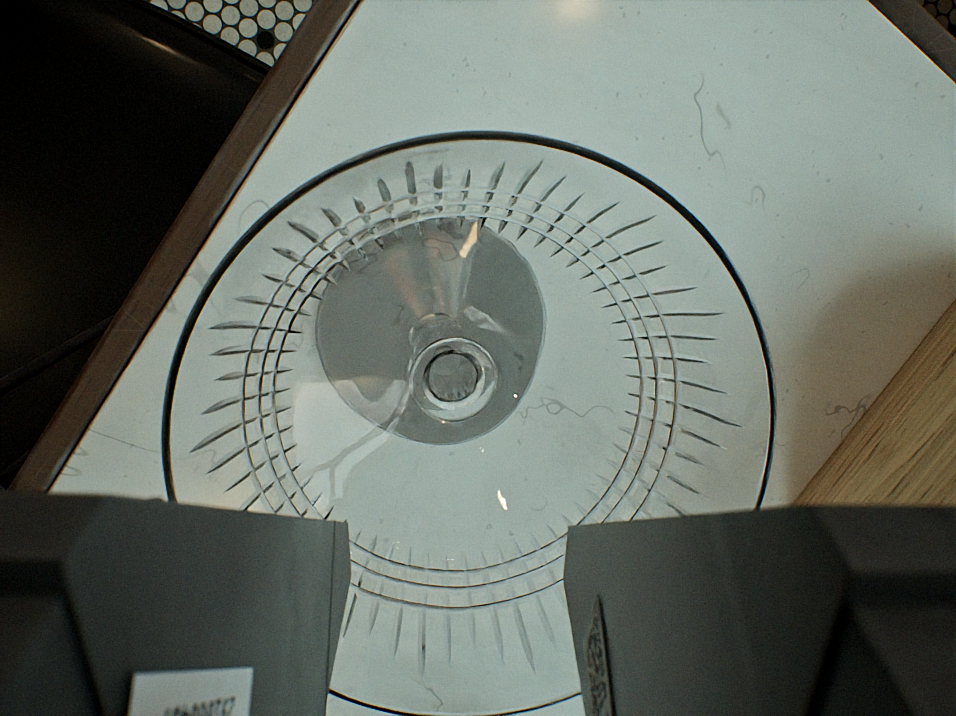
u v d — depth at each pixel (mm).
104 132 515
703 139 272
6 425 551
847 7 267
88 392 266
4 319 535
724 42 265
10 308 534
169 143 521
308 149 257
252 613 67
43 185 519
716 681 53
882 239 288
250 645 67
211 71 517
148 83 512
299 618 88
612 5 258
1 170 514
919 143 282
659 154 271
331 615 110
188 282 262
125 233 531
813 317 292
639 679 75
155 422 271
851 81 273
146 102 514
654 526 70
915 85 276
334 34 250
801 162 278
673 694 63
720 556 52
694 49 264
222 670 58
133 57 509
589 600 104
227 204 259
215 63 518
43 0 496
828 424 303
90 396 267
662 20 261
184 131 521
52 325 540
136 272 538
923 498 257
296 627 86
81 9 500
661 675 67
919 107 278
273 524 75
